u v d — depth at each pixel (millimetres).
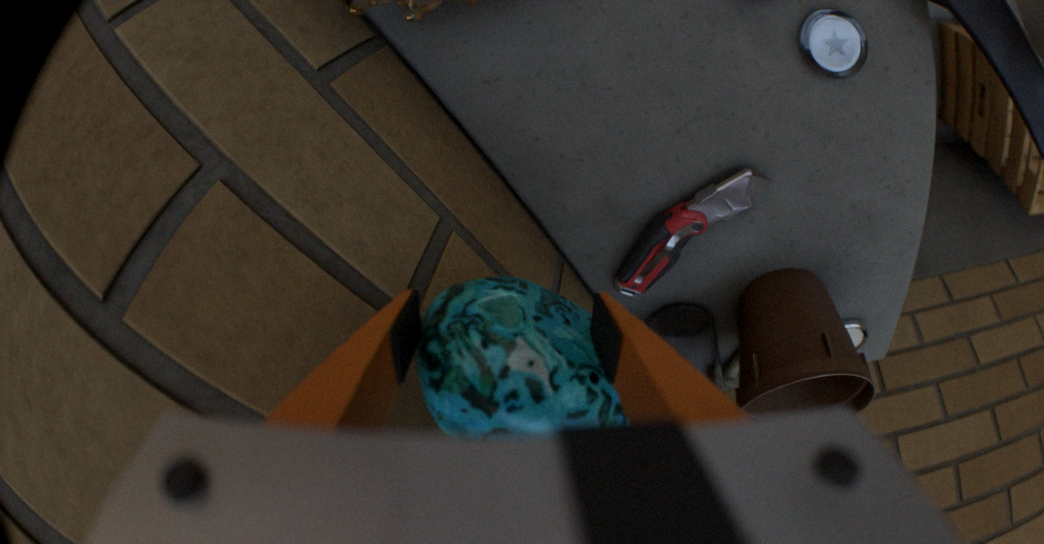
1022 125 215
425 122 195
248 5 78
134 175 52
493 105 208
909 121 151
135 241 57
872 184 205
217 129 83
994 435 317
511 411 111
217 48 71
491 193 247
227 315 91
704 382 86
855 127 173
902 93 137
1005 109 248
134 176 52
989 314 395
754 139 205
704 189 239
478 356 109
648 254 282
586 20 156
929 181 181
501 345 112
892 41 111
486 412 111
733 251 293
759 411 331
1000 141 317
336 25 131
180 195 74
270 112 105
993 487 282
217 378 85
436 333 119
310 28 115
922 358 466
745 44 152
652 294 355
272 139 107
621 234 296
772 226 263
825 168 208
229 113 86
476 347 111
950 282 475
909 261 254
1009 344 345
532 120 217
